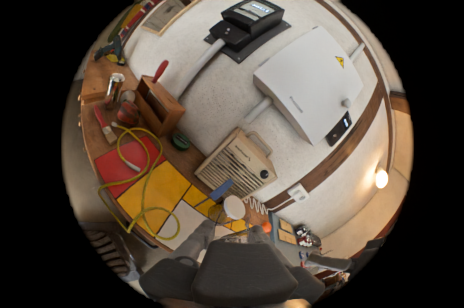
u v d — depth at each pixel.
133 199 0.139
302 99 0.249
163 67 0.259
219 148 0.291
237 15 0.164
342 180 0.428
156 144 0.297
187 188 0.288
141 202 0.149
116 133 0.176
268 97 0.322
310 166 0.428
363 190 0.428
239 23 0.191
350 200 0.477
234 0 0.171
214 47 0.266
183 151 0.385
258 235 0.097
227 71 0.344
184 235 0.174
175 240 0.148
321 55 0.180
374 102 0.217
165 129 0.323
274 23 0.202
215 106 0.398
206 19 0.242
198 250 0.059
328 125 0.258
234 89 0.366
